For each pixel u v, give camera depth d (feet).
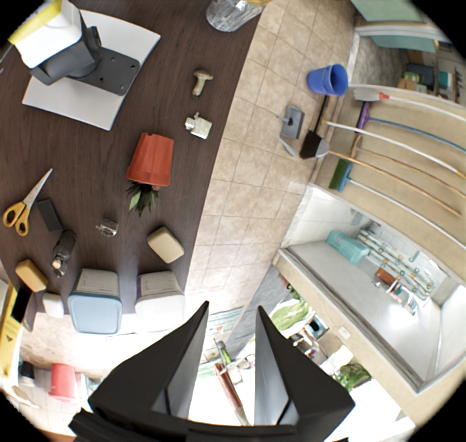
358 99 3.795
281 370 0.165
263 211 5.372
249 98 3.474
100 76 0.641
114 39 0.567
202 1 0.619
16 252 0.840
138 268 1.460
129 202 1.159
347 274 5.868
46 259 1.013
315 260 6.304
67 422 2.768
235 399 7.914
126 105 0.849
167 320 1.476
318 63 3.525
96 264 1.255
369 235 8.697
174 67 0.841
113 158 0.972
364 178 3.949
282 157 4.663
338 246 7.610
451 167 1.858
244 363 14.067
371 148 3.703
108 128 0.836
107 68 0.634
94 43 0.345
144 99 0.877
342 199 4.536
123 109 0.854
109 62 0.620
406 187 2.967
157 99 0.910
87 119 0.751
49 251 1.005
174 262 1.600
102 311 1.106
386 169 3.395
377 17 2.027
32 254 0.930
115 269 1.360
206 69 0.919
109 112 0.793
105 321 1.168
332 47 3.347
